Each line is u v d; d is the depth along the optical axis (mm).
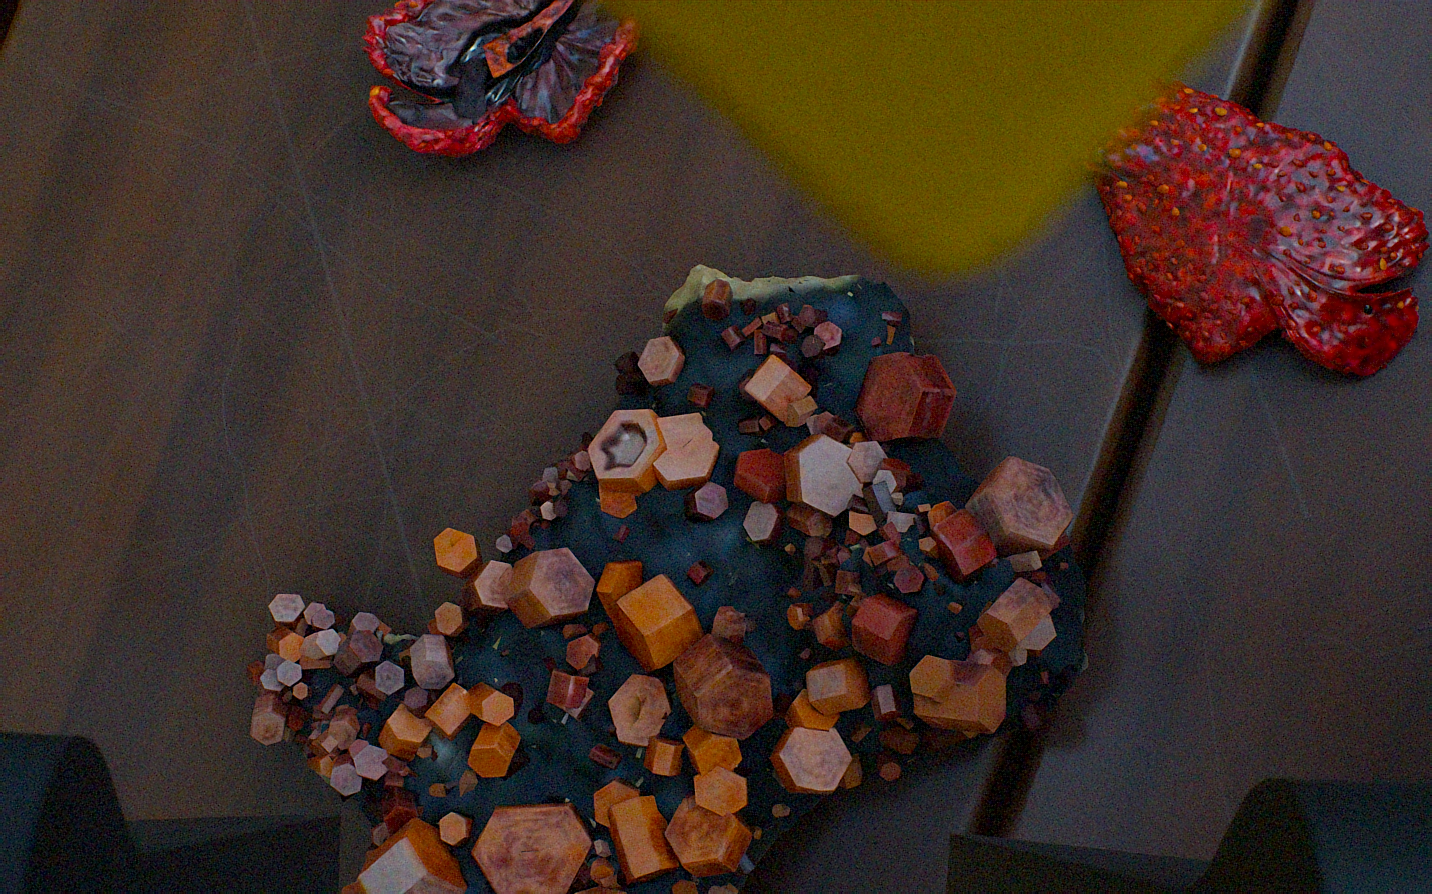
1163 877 165
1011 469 279
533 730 297
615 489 299
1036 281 308
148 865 154
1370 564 296
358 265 326
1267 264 294
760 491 292
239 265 329
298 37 331
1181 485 301
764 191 316
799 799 292
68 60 337
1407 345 298
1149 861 181
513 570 299
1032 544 277
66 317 333
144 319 331
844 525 289
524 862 292
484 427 320
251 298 328
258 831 181
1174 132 301
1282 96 304
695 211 317
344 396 324
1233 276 294
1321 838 137
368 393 323
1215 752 297
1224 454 301
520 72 323
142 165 333
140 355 330
